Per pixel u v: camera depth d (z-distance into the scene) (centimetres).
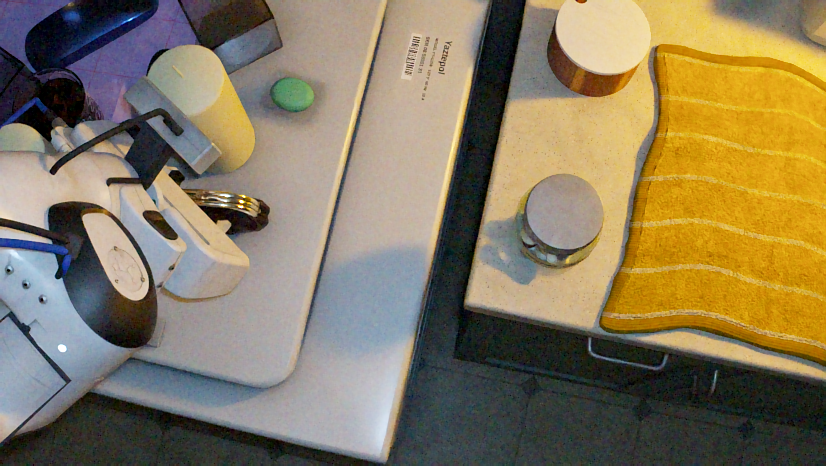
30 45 92.8
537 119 97.3
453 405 181.2
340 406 90.6
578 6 92.2
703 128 95.5
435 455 179.4
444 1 98.3
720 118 96.1
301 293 90.4
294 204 92.1
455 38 97.5
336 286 92.8
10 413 60.9
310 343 91.8
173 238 69.1
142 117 64.4
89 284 57.5
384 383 91.0
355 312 92.3
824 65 98.3
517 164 96.4
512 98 97.8
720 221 94.2
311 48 95.1
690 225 94.2
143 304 60.6
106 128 80.1
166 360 89.4
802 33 99.1
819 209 94.3
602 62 91.0
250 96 94.2
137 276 61.5
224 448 180.1
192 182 92.6
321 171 92.6
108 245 60.3
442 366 182.6
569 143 96.8
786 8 99.7
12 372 59.5
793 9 99.7
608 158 96.4
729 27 99.2
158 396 91.0
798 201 94.6
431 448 179.7
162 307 90.4
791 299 92.7
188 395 91.0
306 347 91.7
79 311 57.1
